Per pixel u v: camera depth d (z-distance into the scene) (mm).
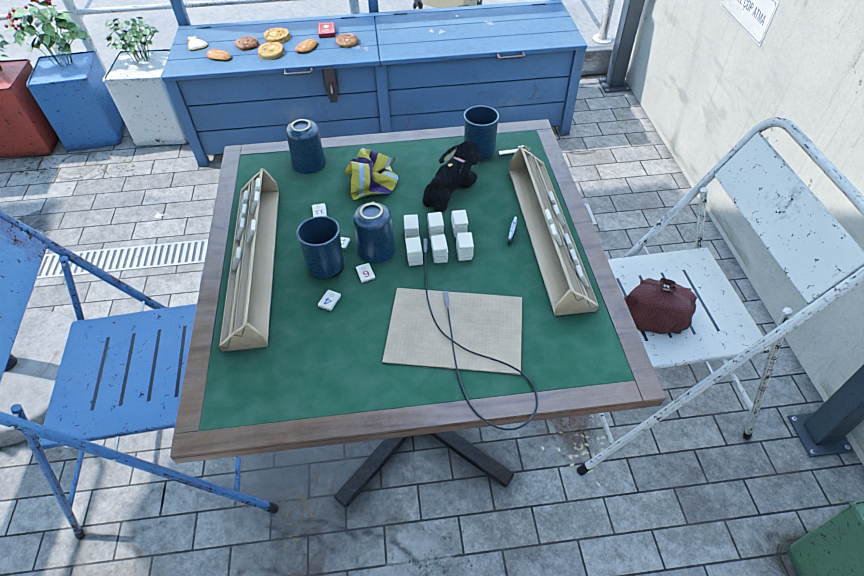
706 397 1786
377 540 1530
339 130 2493
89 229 2294
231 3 2565
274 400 967
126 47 2372
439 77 2362
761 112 1920
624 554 1500
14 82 2386
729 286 1483
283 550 1517
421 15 2489
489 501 1591
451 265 1155
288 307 1092
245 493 1614
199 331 1058
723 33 2082
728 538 1522
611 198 2372
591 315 1072
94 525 1563
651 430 1719
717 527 1540
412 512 1575
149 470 1274
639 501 1586
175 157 2580
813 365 1799
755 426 1723
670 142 2543
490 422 948
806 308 1160
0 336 1107
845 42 1552
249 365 1012
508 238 1174
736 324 1407
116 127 2626
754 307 2006
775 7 1799
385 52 2293
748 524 1544
